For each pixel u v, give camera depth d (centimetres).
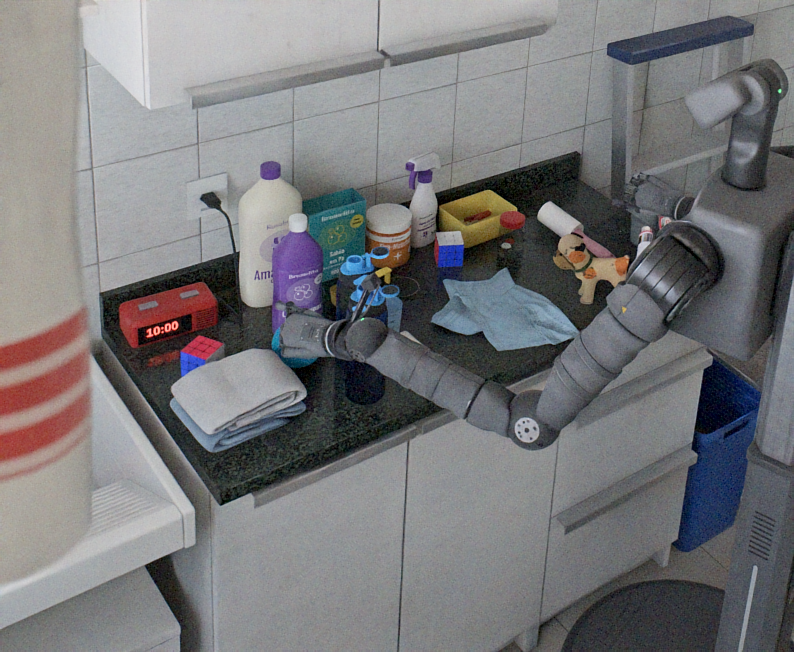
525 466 247.5
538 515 256.2
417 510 230.3
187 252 239.1
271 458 201.8
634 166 305.5
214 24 192.3
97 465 226.6
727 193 197.7
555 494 257.6
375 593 230.5
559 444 252.6
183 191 233.8
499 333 239.7
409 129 265.6
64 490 43.5
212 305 231.5
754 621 216.7
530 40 280.4
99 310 230.7
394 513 226.3
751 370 342.3
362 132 257.4
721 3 321.1
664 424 276.0
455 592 246.5
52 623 203.9
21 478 41.6
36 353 41.5
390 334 199.9
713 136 326.8
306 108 246.0
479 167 283.4
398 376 196.9
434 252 264.7
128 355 223.6
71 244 43.9
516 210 275.3
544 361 236.0
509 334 239.8
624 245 276.0
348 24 209.0
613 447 265.8
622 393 258.1
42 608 178.8
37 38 41.2
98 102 216.3
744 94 191.1
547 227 280.5
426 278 256.2
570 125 298.9
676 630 251.6
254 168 242.7
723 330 195.8
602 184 314.4
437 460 229.2
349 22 209.0
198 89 192.7
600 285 259.6
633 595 259.2
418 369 195.8
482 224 269.1
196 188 234.7
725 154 331.9
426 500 231.0
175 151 229.8
